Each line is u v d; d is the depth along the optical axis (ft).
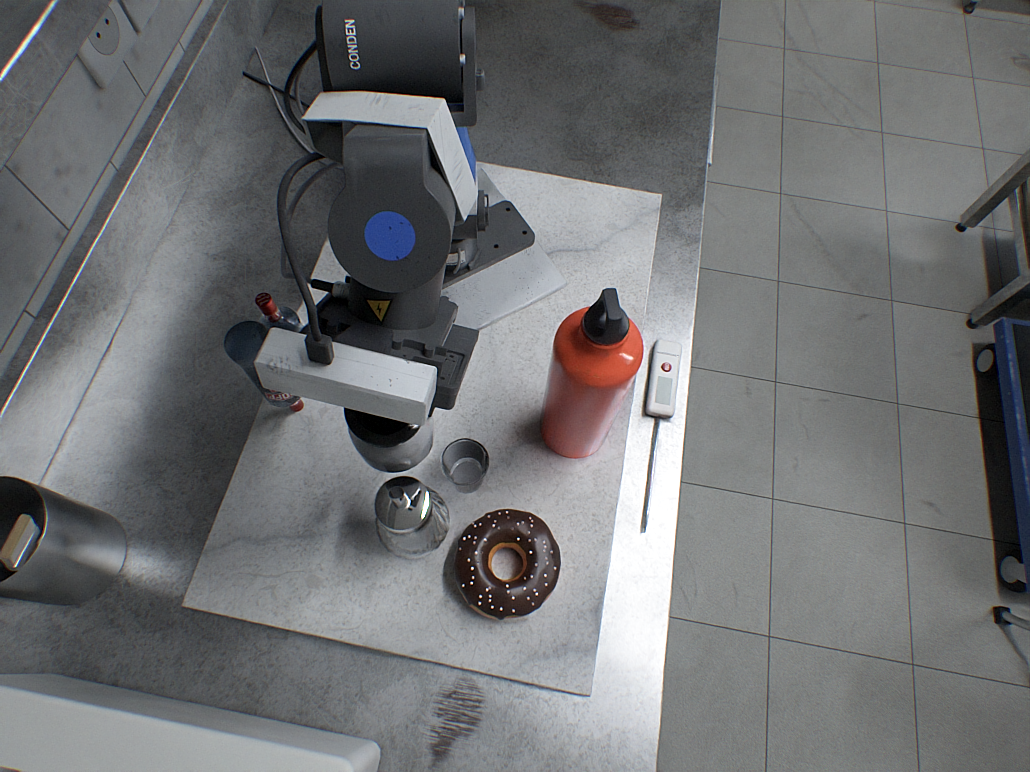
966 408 5.714
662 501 2.284
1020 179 5.767
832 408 5.675
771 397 5.700
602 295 1.543
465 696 2.014
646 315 2.586
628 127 2.986
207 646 2.051
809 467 5.450
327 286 1.353
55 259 2.235
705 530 5.210
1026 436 5.034
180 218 2.706
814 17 7.716
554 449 2.231
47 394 2.202
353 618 2.023
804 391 5.733
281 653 2.049
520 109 3.011
